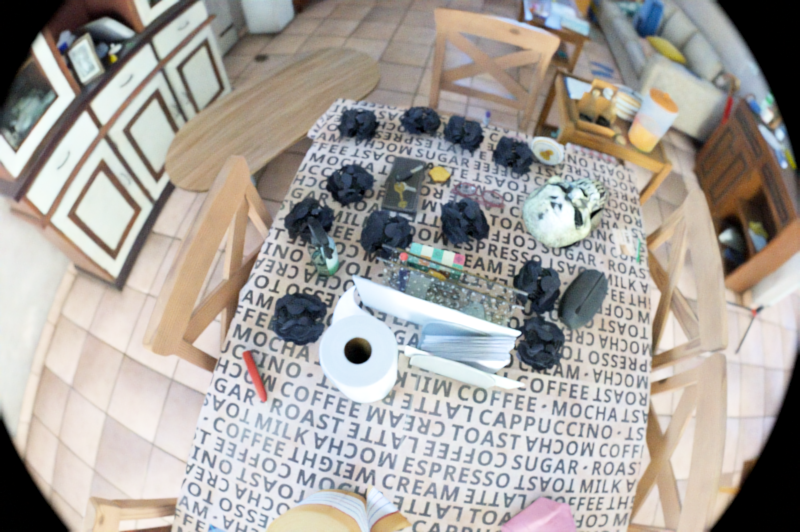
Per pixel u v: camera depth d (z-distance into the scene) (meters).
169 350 0.630
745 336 1.368
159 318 0.603
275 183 1.903
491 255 0.833
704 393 0.570
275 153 1.460
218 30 2.340
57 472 1.106
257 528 0.558
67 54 0.924
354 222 0.871
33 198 0.932
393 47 2.520
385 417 0.675
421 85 2.285
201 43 1.700
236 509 0.574
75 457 1.173
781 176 1.038
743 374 1.357
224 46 2.506
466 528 0.568
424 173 0.939
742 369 1.372
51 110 0.916
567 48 2.671
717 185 1.697
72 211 1.183
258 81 1.709
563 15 2.046
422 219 0.875
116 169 1.408
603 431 0.642
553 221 0.809
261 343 0.738
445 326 0.665
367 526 0.504
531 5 2.195
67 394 1.325
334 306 0.778
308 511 0.397
